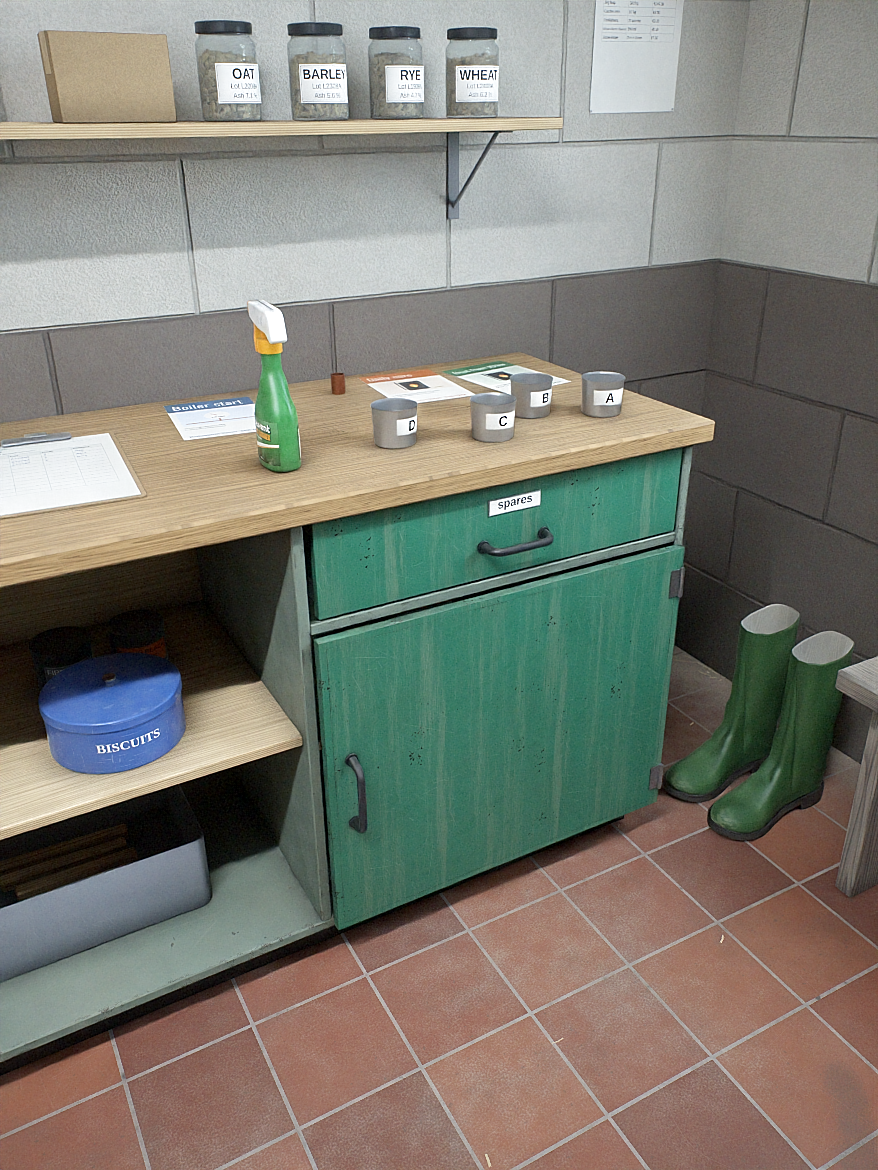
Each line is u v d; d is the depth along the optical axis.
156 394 1.714
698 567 2.496
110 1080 1.488
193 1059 1.517
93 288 1.601
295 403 1.700
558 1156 1.375
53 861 1.721
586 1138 1.398
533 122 1.625
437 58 1.730
